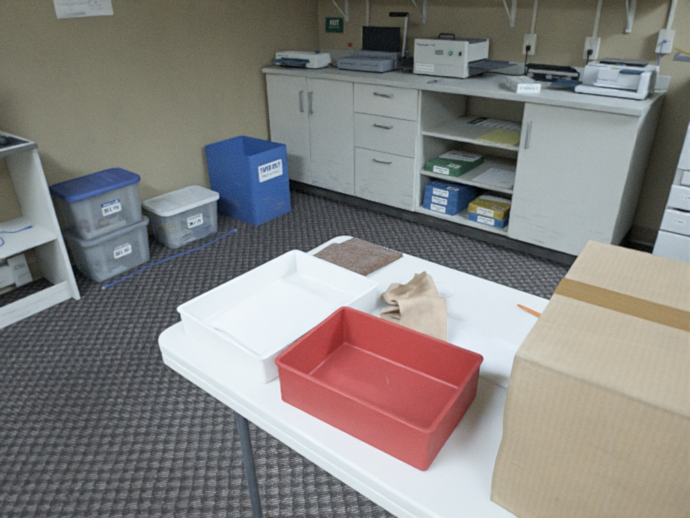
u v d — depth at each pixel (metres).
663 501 0.517
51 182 2.663
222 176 3.324
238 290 1.105
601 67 2.452
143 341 2.233
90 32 2.598
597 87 2.496
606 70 2.434
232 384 0.889
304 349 0.871
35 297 2.421
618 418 0.511
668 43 2.519
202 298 1.035
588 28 2.756
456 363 0.847
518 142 2.752
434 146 3.180
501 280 2.650
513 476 0.626
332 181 3.544
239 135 3.576
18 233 2.399
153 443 1.721
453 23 3.219
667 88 2.614
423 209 3.203
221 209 3.471
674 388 0.501
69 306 2.491
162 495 1.538
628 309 0.625
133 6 2.733
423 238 3.107
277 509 1.494
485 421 0.803
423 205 3.209
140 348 2.189
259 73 3.556
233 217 3.419
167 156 3.174
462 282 1.184
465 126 3.093
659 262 0.733
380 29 3.309
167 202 3.034
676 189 2.194
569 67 2.730
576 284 0.681
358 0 3.575
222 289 1.069
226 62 3.316
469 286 1.168
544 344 0.570
